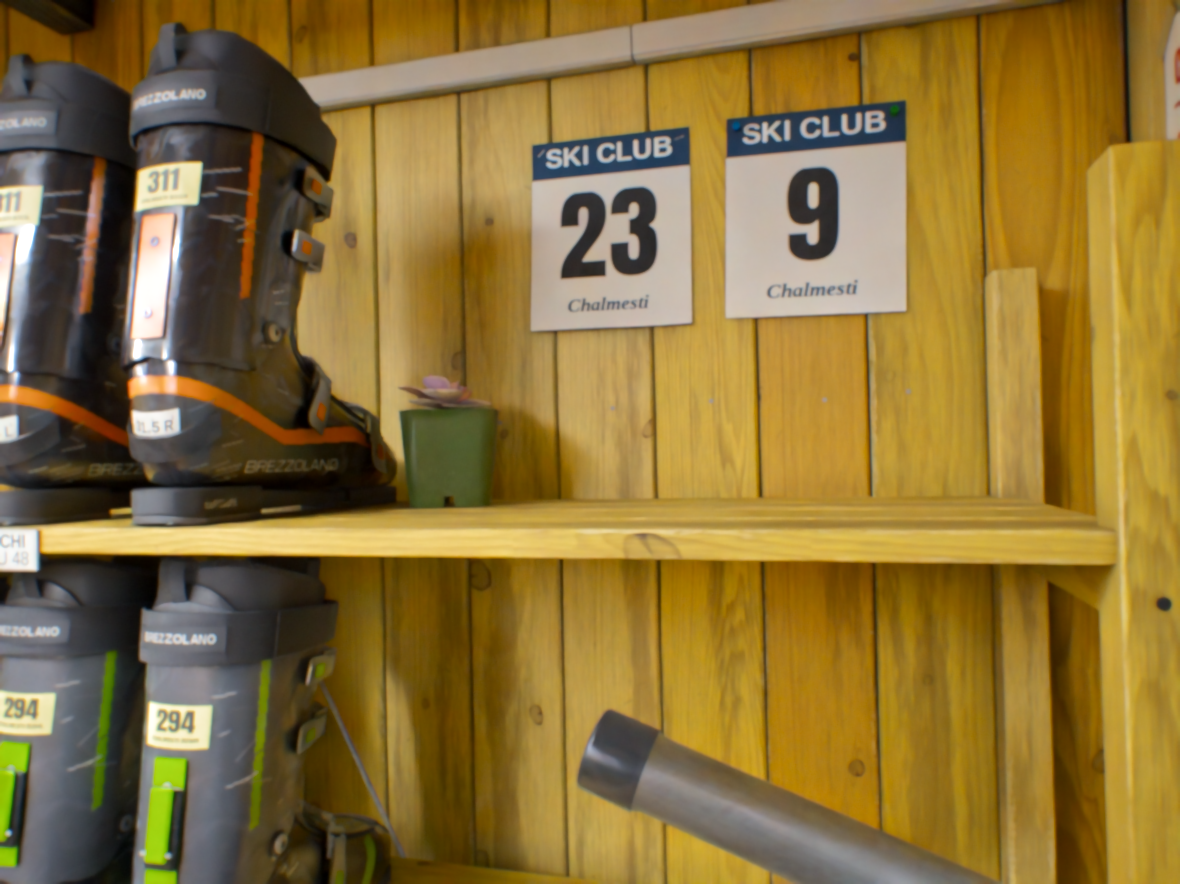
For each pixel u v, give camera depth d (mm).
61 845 728
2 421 722
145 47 1169
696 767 351
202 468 685
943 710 890
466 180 1039
